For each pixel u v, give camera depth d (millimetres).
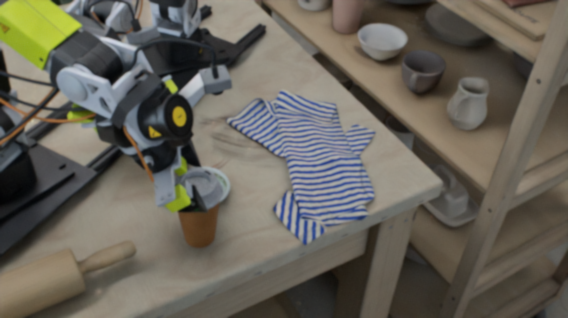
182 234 997
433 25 1562
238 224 1018
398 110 1359
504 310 1720
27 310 845
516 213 1563
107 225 1003
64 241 976
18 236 943
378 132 1207
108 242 978
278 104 1224
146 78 750
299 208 1036
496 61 1520
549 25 942
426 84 1367
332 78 1331
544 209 1577
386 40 1532
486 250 1275
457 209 1524
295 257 1011
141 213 1026
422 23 1637
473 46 1565
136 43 929
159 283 926
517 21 1043
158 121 744
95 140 1151
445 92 1416
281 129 1178
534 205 1586
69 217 1012
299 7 1668
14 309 833
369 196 1062
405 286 1749
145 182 1078
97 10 978
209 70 809
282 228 1016
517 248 1495
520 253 1484
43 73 1296
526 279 1787
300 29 1586
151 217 1020
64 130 1168
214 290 948
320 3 1642
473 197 1597
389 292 1326
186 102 774
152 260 957
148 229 1001
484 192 1196
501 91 1429
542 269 1816
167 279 932
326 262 1158
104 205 1035
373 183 1103
